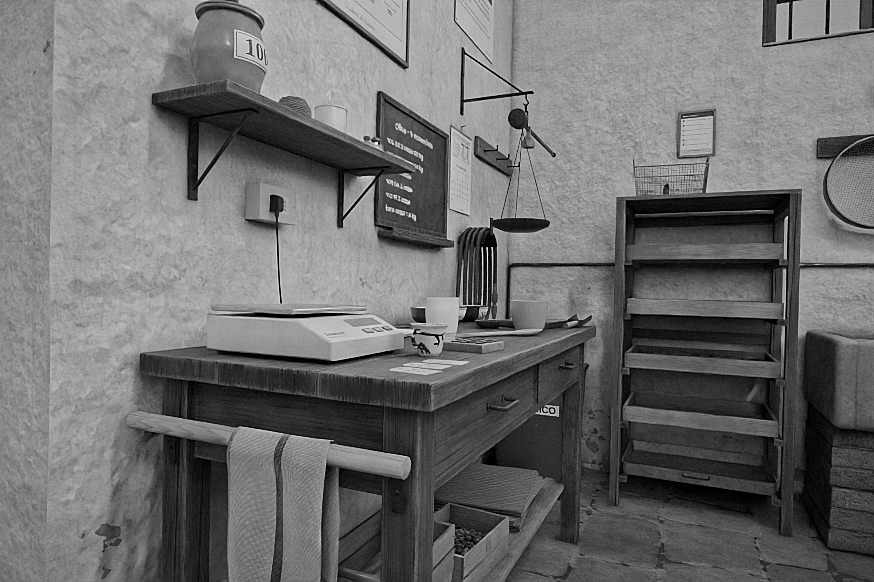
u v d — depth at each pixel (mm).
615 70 2929
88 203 965
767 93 2634
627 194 2902
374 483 887
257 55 1082
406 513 840
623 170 2911
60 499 932
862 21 2717
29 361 936
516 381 1311
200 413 1049
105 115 988
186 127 1147
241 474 869
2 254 965
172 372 1007
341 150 1402
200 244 1187
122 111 1017
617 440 2445
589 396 2984
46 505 913
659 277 2836
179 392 1044
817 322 2549
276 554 858
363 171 1653
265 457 851
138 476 1064
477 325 1891
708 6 2742
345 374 845
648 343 2859
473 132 2636
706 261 2575
